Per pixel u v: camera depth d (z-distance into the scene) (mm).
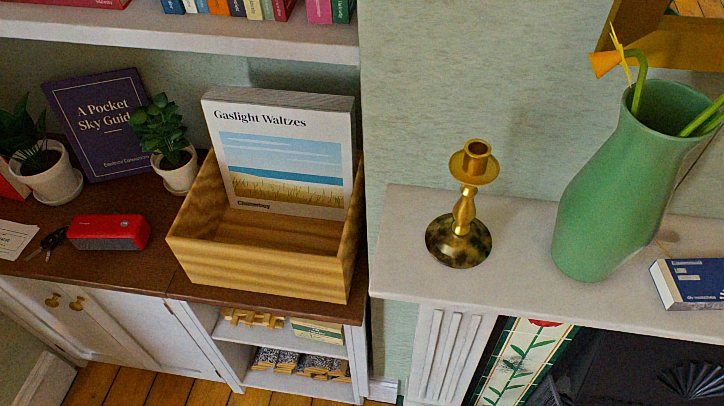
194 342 1388
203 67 1155
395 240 745
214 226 1178
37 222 1240
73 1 754
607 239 589
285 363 1567
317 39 692
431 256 726
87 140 1244
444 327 1040
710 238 732
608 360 1034
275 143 1062
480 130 694
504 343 1178
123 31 724
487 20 563
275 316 1318
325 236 1176
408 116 696
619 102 620
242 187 1176
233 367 1539
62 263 1163
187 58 1142
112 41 742
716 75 570
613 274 700
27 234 1215
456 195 795
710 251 719
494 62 605
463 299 682
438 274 707
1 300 1379
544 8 541
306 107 991
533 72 607
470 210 664
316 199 1162
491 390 1442
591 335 1055
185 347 1436
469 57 605
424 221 765
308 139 1039
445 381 1292
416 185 810
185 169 1207
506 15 555
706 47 512
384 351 1397
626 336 992
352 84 1122
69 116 1201
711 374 998
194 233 1080
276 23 719
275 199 1186
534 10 545
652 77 586
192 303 1206
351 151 1043
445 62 616
